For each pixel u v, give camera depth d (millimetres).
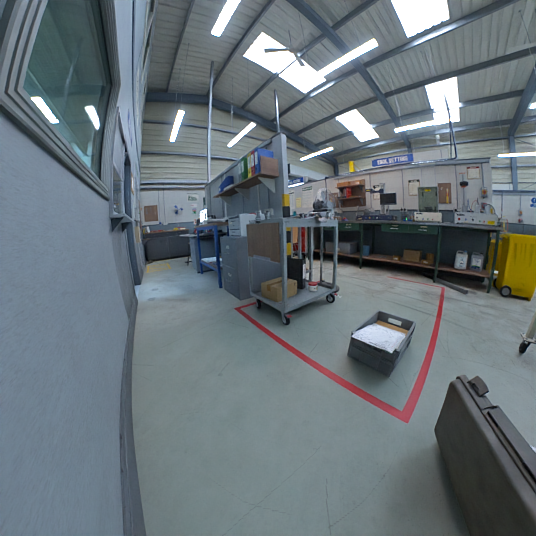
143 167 4552
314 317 1516
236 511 245
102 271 794
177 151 5061
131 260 2469
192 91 4640
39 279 250
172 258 5192
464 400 226
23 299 185
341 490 283
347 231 3879
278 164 2013
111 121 820
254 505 266
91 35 345
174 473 341
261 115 6458
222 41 2719
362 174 3253
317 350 1073
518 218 2030
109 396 445
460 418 218
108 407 399
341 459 392
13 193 161
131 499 194
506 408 274
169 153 4853
